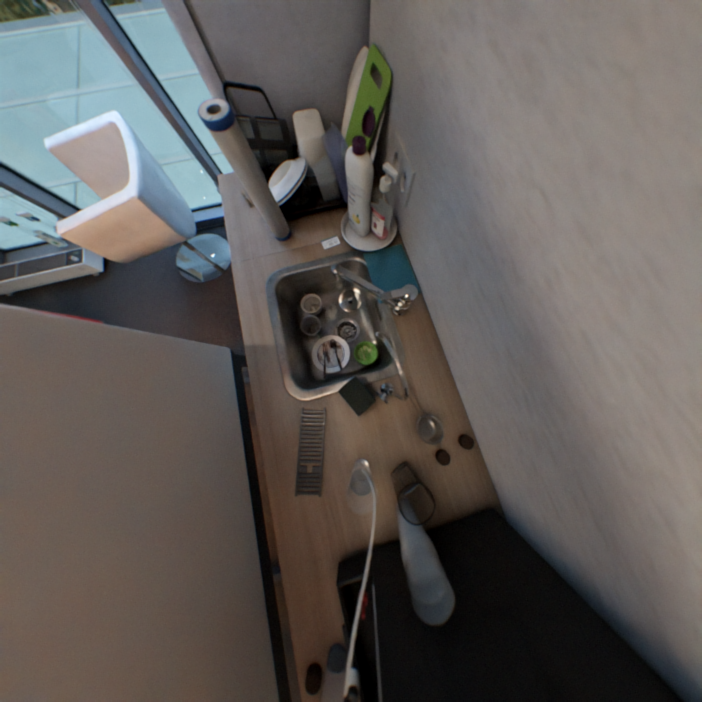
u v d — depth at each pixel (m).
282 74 0.426
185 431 0.341
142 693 0.214
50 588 0.177
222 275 1.492
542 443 0.255
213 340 1.387
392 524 0.387
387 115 0.421
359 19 0.386
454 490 0.400
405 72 0.323
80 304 1.435
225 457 0.413
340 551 0.377
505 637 0.218
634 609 0.199
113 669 0.199
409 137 0.362
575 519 0.238
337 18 0.379
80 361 0.235
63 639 0.176
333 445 0.416
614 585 0.213
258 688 0.348
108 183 1.070
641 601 0.191
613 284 0.150
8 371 0.185
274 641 0.416
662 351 0.135
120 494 0.239
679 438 0.138
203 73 0.400
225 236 1.563
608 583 0.219
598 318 0.164
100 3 0.705
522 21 0.160
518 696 0.181
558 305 0.192
